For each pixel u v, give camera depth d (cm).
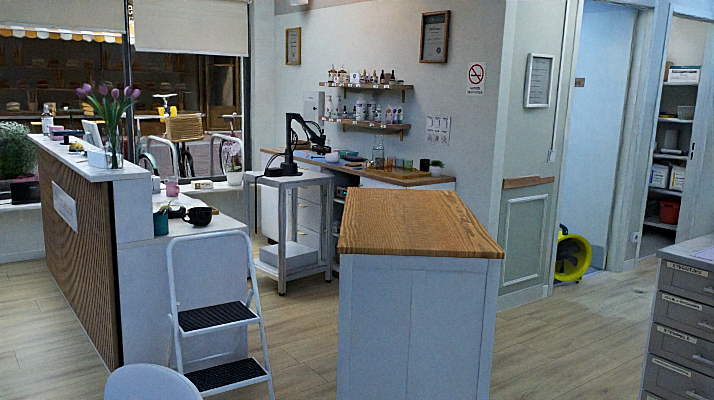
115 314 263.6
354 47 458.4
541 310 391.7
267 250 425.8
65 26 450.0
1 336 330.3
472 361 223.5
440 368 224.4
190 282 282.1
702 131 524.6
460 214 271.9
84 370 295.0
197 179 549.6
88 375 290.2
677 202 596.2
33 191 448.6
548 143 385.6
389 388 226.7
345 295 218.3
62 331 338.9
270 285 424.4
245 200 422.0
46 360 304.2
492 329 219.8
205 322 248.6
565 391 288.0
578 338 349.5
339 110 471.1
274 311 377.0
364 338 222.5
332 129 495.8
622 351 333.8
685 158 557.5
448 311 219.3
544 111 376.5
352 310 220.2
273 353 319.2
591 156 479.0
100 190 253.5
